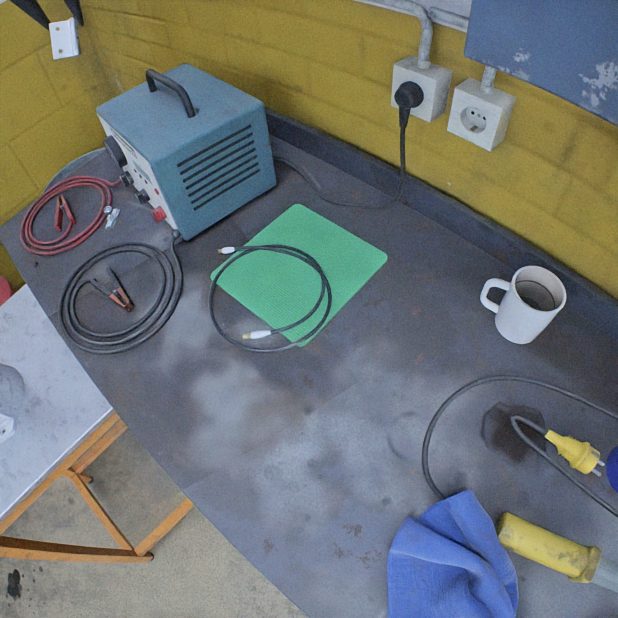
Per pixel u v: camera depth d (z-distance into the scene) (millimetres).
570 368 578
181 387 598
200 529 1271
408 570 453
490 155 587
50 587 1149
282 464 534
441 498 487
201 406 581
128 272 717
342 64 655
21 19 1016
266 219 762
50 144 1395
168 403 586
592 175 483
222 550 1234
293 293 668
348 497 508
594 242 549
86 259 731
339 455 537
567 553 407
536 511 477
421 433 546
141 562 1151
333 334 631
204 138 604
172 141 589
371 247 709
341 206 769
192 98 655
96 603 1130
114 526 1158
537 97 466
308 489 516
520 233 647
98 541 1245
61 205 805
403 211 756
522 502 485
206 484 523
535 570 438
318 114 791
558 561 408
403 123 582
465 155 621
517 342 599
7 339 725
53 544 754
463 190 675
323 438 550
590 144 456
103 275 718
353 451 539
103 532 1262
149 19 925
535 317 532
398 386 583
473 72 506
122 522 1282
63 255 752
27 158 1352
